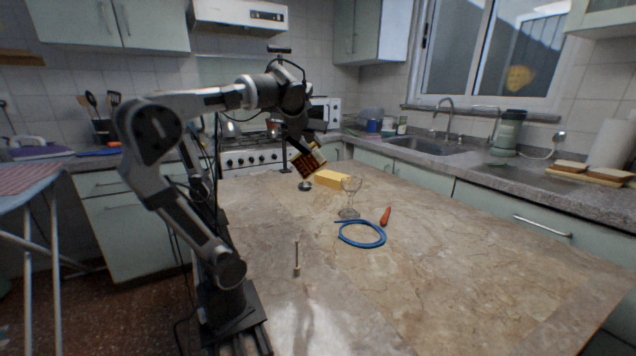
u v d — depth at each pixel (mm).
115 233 1400
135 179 315
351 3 1929
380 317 536
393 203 1061
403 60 1935
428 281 635
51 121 1528
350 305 565
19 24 1342
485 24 1471
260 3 1468
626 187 913
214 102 368
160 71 1706
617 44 1034
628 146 987
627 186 917
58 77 1479
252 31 1639
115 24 1290
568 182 956
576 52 1160
